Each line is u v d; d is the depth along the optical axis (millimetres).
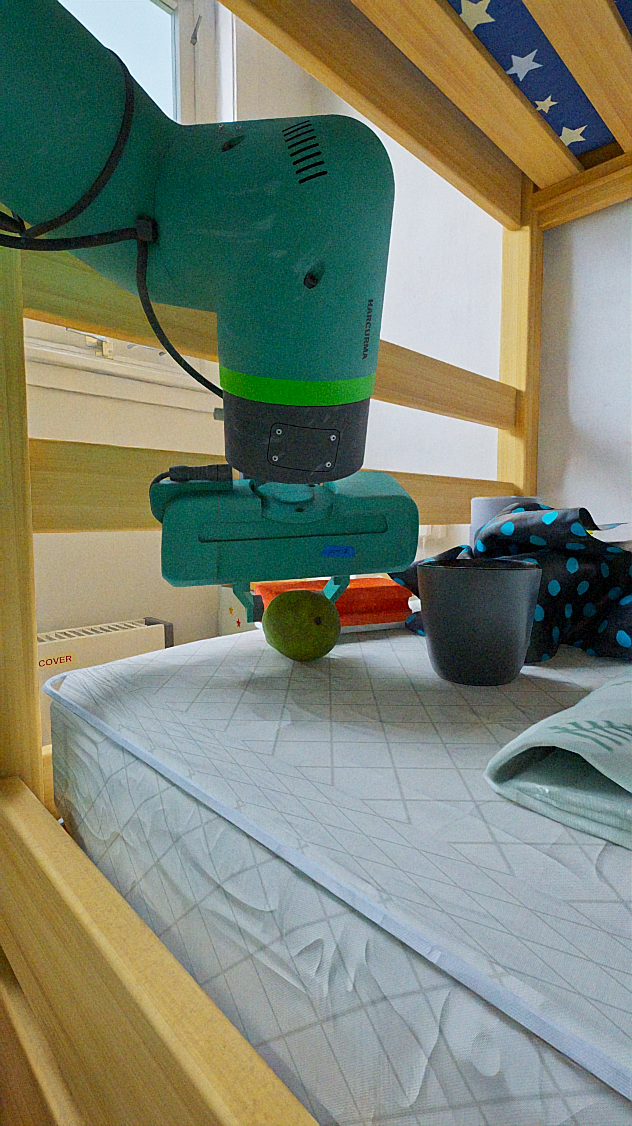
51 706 421
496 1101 139
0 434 408
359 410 343
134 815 288
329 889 186
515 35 678
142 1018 225
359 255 288
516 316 1017
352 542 416
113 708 343
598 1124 124
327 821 210
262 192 270
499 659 355
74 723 371
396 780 232
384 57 714
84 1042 279
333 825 208
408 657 446
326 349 305
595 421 997
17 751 428
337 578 440
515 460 1034
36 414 1035
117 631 968
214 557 397
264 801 230
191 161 294
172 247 316
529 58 712
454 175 847
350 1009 176
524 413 1017
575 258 1006
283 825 215
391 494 397
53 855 323
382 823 202
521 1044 138
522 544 493
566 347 1027
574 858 179
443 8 627
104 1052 259
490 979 147
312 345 302
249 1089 191
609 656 425
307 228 273
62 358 1030
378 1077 169
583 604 469
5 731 421
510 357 1030
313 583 552
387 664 423
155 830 271
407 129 755
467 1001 150
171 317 521
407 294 1279
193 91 1331
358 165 267
